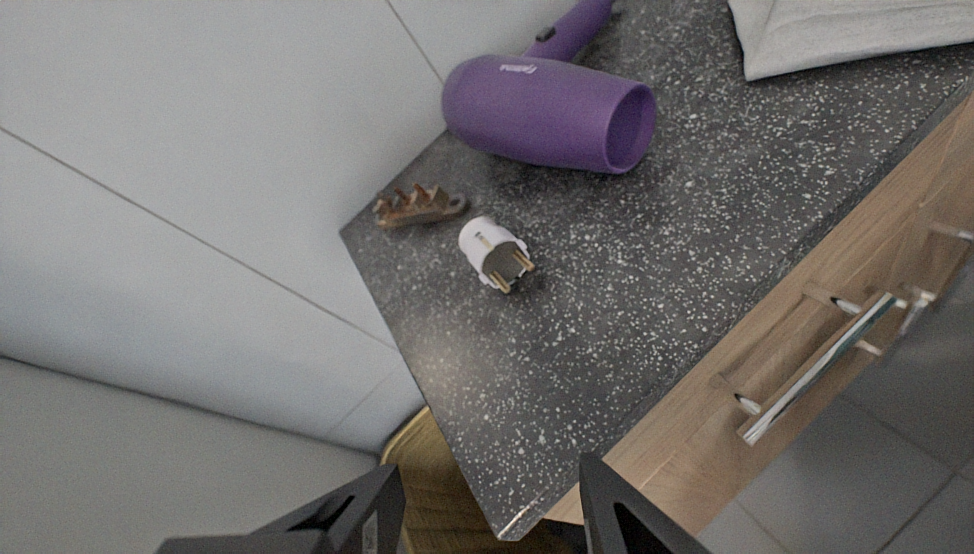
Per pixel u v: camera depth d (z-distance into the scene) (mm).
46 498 316
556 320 261
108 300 390
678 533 91
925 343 792
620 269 257
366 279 390
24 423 343
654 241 256
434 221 386
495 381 259
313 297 502
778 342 335
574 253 282
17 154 310
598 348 236
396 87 426
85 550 311
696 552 87
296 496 511
